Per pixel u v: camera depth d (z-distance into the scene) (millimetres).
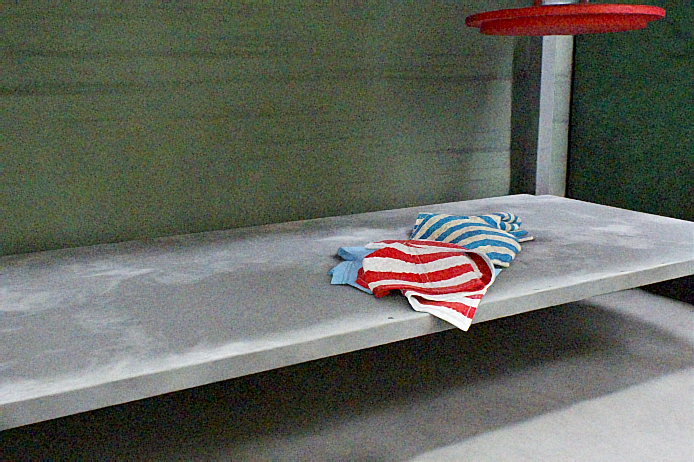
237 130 1208
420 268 857
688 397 973
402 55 1342
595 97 1508
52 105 1058
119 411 956
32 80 1038
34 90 1042
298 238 1116
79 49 1062
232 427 907
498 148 1502
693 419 911
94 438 884
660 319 1286
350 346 707
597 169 1526
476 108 1453
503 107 1487
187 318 745
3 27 1007
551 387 1011
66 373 607
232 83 1188
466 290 807
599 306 1364
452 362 1105
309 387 1022
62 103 1064
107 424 920
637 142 1425
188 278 897
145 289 852
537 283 853
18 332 710
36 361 635
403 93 1359
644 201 1426
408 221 1238
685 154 1330
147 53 1111
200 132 1177
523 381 1032
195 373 629
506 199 1448
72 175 1090
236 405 969
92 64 1074
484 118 1468
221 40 1165
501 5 1435
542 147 1467
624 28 1044
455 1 1378
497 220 1032
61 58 1052
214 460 829
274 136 1244
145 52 1109
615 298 1412
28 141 1051
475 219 1030
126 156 1125
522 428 894
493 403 964
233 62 1182
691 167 1322
